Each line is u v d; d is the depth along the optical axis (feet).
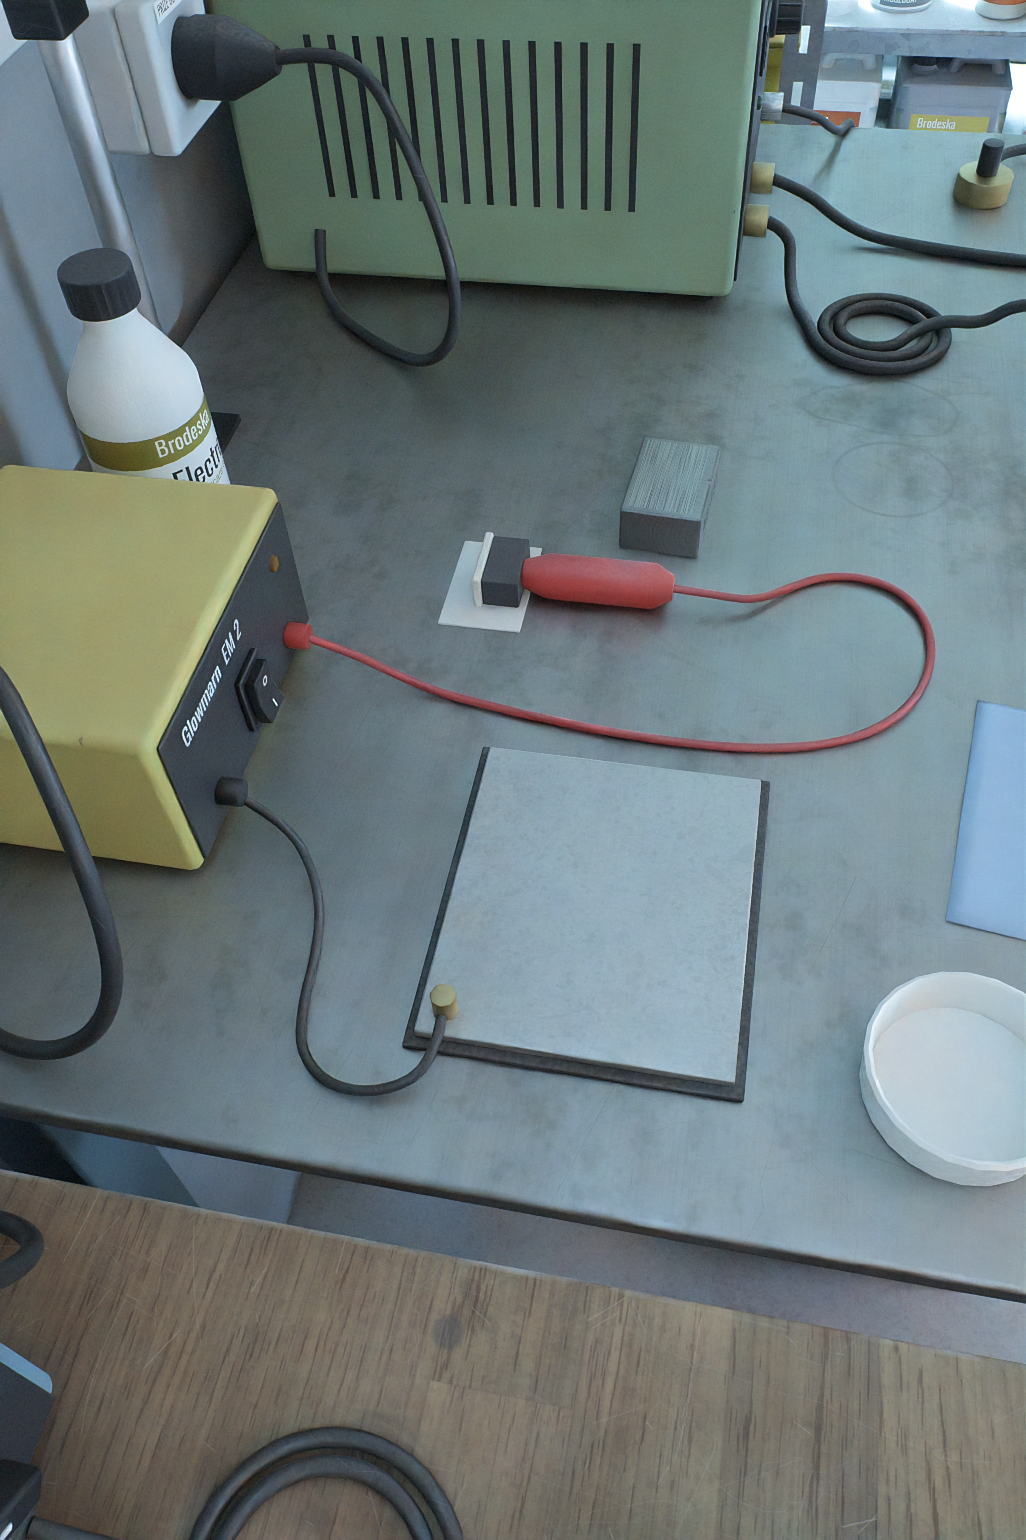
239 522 1.646
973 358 2.286
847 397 2.226
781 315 2.407
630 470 2.121
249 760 1.745
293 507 2.100
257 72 2.017
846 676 1.794
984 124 6.904
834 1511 1.134
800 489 2.068
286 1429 1.199
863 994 1.469
